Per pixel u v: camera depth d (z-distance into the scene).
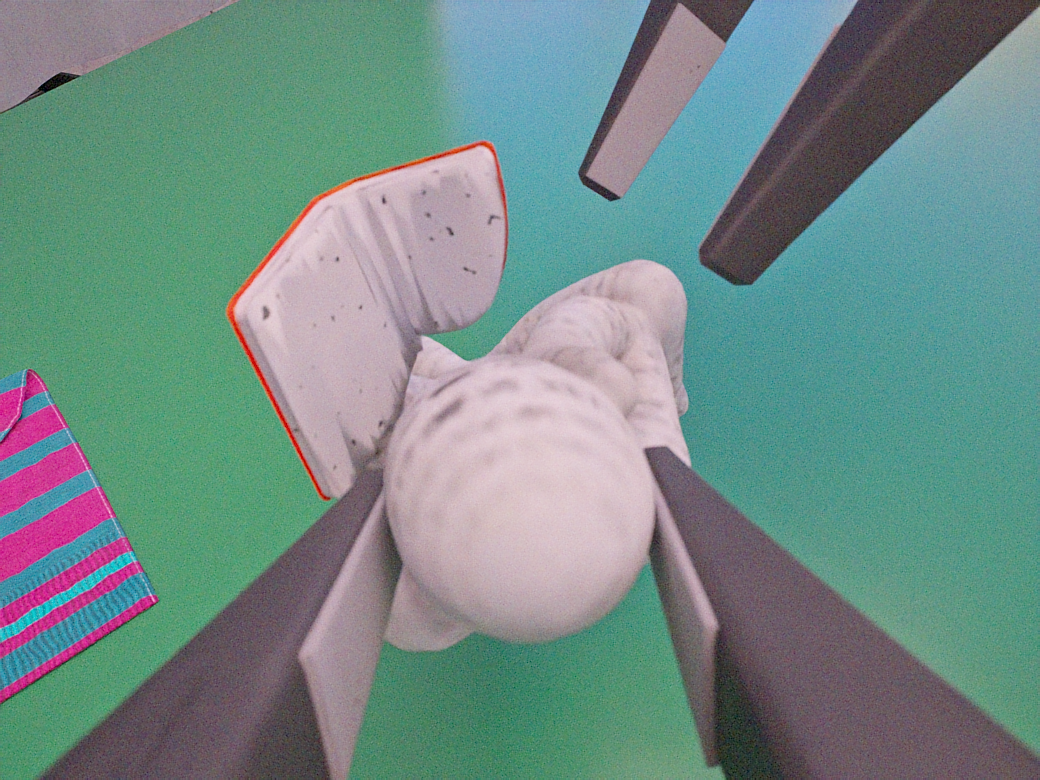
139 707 0.053
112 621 0.268
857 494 0.289
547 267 0.414
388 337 0.125
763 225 0.116
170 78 0.663
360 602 0.073
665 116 0.158
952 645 0.243
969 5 0.097
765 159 0.113
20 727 0.245
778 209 0.114
